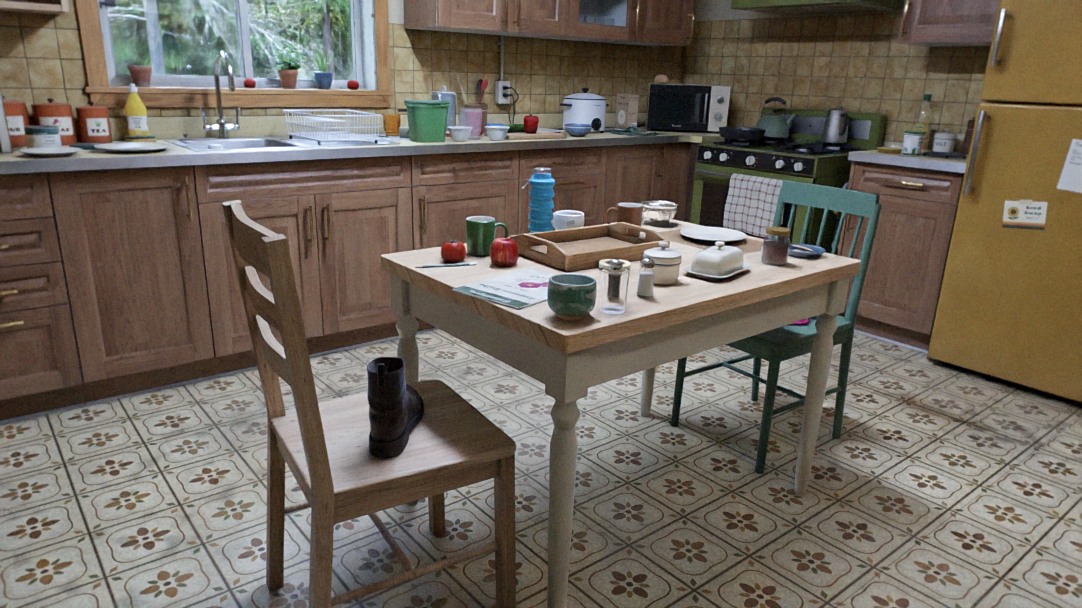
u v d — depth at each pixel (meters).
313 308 3.102
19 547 1.906
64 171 2.420
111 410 2.670
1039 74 2.825
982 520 2.163
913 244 3.413
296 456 1.500
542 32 3.783
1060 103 2.793
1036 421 2.822
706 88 4.380
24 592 1.746
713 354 3.406
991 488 2.338
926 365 3.355
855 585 1.864
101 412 2.652
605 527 2.071
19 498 2.118
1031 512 2.212
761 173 3.884
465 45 3.893
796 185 2.626
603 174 3.971
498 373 3.111
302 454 1.509
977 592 1.853
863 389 3.068
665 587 1.834
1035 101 2.852
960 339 3.217
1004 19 2.838
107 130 2.840
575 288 1.422
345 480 1.419
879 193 3.754
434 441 1.579
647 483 2.302
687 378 3.122
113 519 2.035
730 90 4.724
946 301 3.236
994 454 2.556
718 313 1.743
